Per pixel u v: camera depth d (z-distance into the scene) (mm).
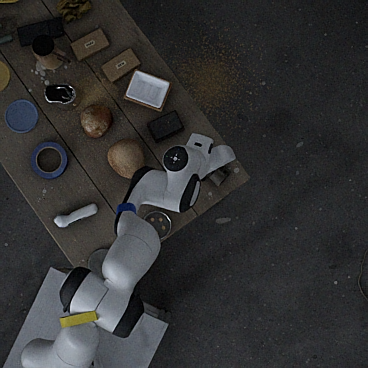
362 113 3536
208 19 3571
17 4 2731
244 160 3512
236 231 3483
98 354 2670
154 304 3451
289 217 3491
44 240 3473
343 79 3550
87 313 2097
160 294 3455
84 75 2709
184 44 3559
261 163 3512
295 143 3521
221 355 3433
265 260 3472
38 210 2666
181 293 3456
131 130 2692
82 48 2690
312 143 3522
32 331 2687
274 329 3445
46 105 2698
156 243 2172
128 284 2103
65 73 2709
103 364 2679
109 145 2687
